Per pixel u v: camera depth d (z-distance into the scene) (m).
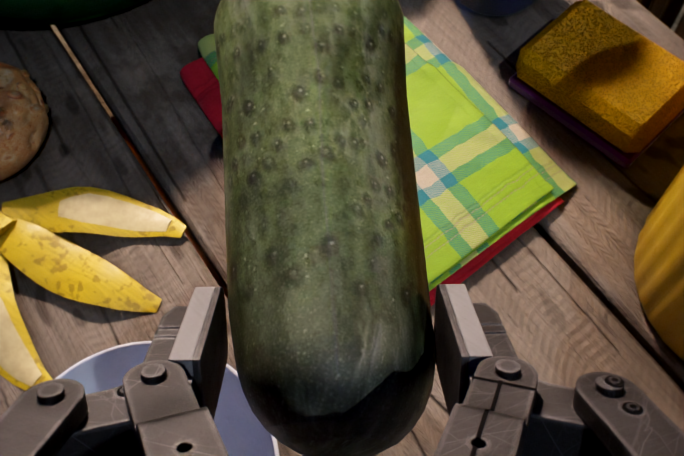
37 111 0.434
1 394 0.378
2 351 0.382
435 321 0.187
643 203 0.410
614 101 0.400
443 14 0.479
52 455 0.127
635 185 0.415
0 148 0.414
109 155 0.442
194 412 0.124
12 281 0.407
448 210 0.398
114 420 0.138
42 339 0.391
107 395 0.145
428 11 0.481
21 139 0.421
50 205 0.412
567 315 0.383
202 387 0.153
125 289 0.394
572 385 0.367
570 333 0.379
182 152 0.441
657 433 0.126
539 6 0.478
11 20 0.492
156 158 0.440
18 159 0.423
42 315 0.397
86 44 0.483
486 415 0.122
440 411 0.364
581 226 0.405
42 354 0.387
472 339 0.157
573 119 0.427
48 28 0.492
